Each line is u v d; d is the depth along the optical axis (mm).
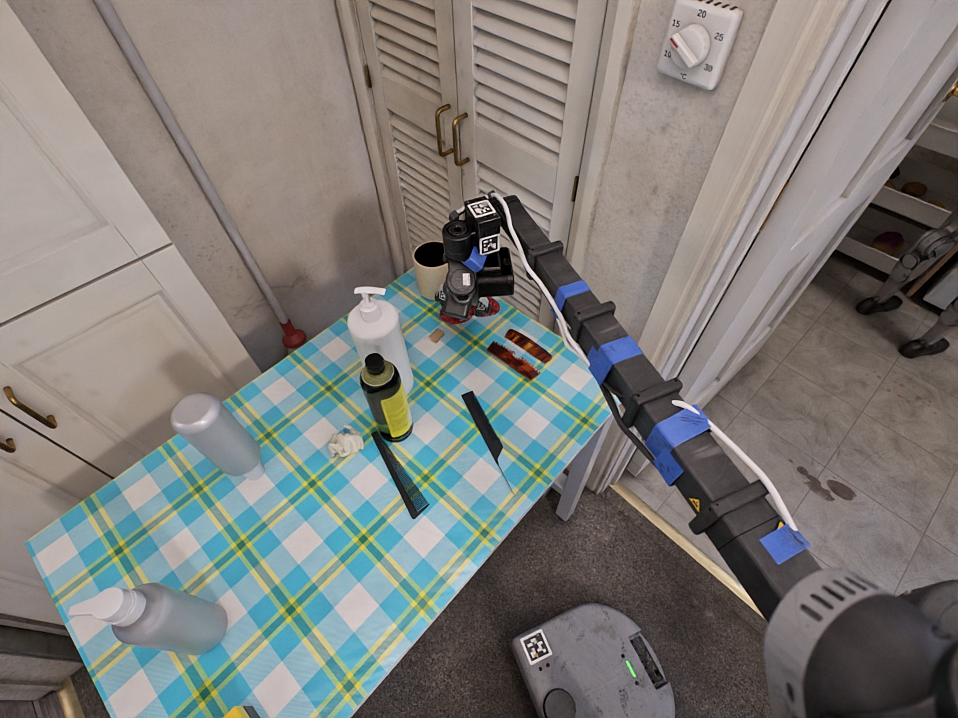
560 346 973
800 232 842
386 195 1446
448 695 1252
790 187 730
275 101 1122
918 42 580
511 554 1457
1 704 1258
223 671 653
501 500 786
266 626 684
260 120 1124
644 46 647
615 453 1312
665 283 833
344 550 744
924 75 797
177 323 982
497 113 935
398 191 1401
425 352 970
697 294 804
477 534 755
